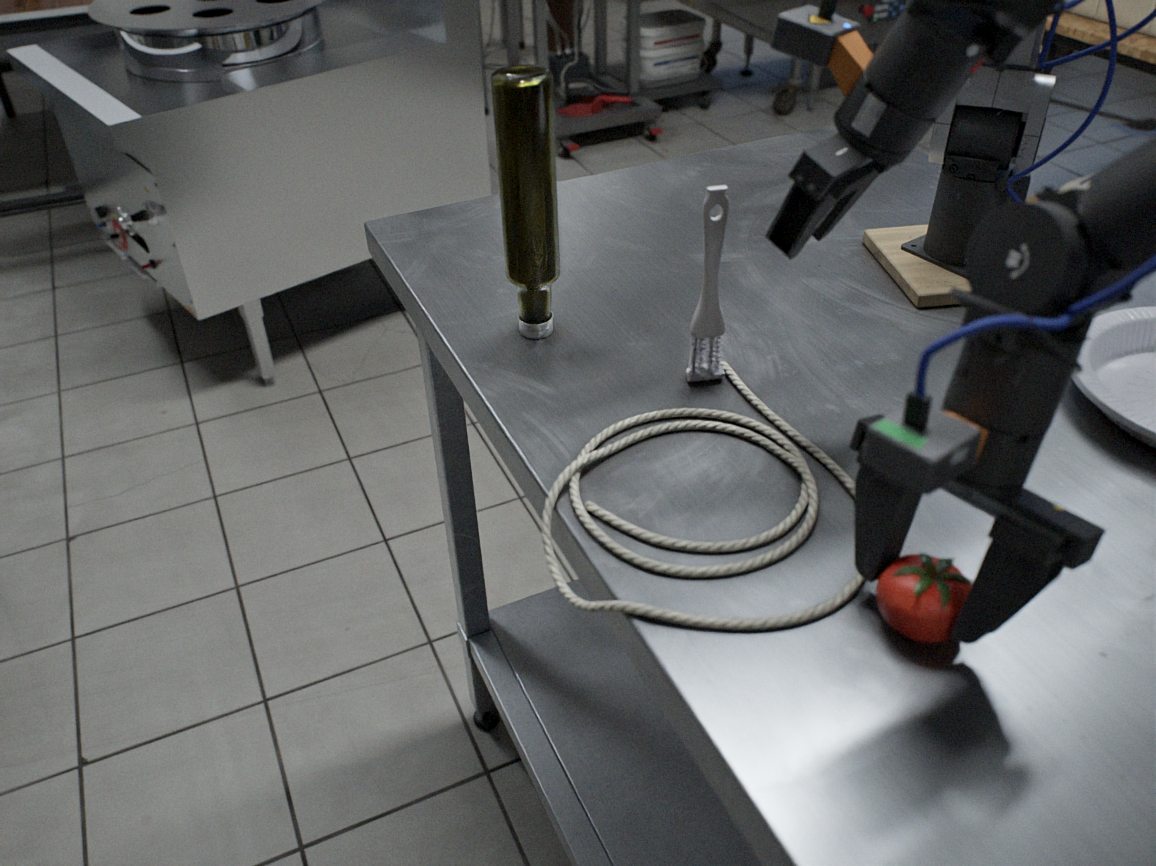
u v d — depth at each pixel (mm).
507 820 1494
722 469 744
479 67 2379
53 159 3725
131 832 1490
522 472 769
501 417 804
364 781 1551
